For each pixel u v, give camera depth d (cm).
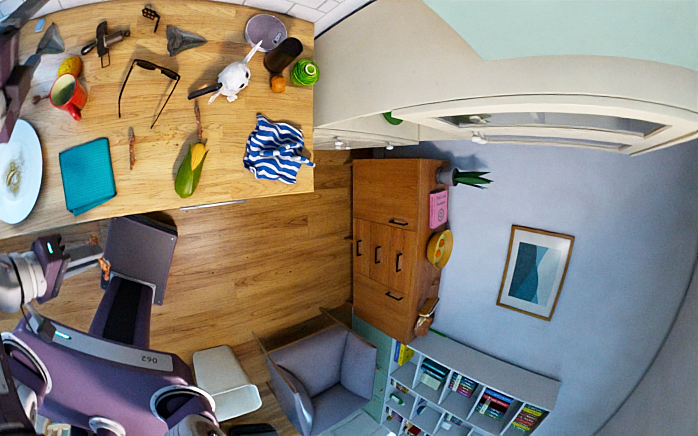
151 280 94.8
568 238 100.5
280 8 54.6
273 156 65.7
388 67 53.7
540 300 116.1
